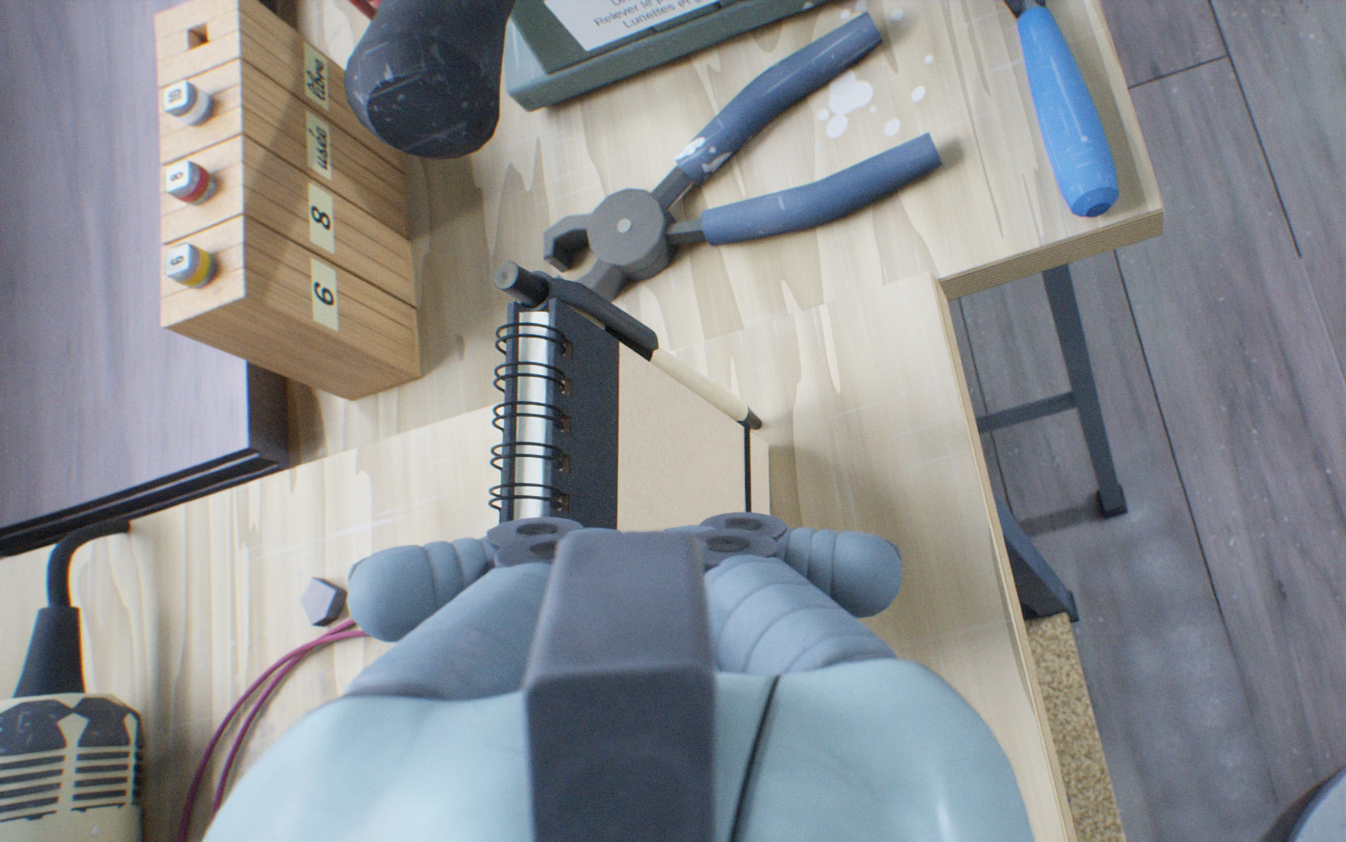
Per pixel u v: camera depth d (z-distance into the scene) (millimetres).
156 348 568
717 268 524
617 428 277
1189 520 1182
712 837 83
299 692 425
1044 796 338
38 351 591
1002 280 504
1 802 382
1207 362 1215
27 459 575
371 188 556
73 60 635
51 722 393
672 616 86
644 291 533
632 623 84
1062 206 481
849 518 377
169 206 472
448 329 560
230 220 459
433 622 141
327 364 521
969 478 368
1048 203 483
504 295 555
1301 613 1130
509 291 261
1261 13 1290
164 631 451
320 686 422
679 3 509
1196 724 1132
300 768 101
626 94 563
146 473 550
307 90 522
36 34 645
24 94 638
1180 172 1274
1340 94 1241
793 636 142
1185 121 1286
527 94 550
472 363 551
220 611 445
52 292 599
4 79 643
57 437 573
